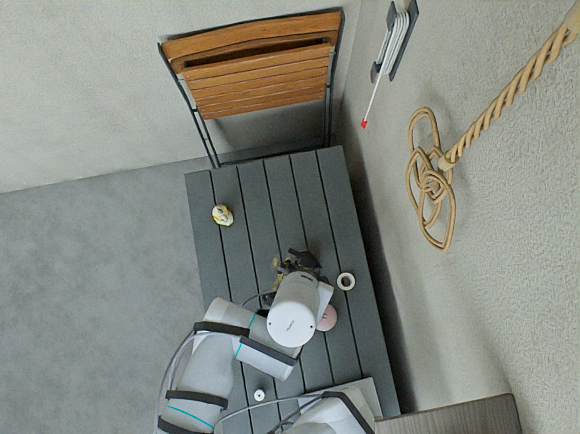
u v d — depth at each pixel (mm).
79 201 2182
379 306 1927
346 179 1642
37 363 2062
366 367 1537
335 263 1593
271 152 2221
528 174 644
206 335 1185
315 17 1317
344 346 1548
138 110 1690
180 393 1120
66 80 1436
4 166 1925
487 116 634
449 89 850
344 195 1633
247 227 1618
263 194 1634
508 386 834
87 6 1156
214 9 1253
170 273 2127
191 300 2107
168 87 1579
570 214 568
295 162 1653
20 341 2078
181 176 2201
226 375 1151
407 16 953
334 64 1556
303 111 1949
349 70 1661
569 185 560
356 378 1532
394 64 1116
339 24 1356
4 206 2178
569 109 535
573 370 620
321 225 1615
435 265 1111
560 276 613
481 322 902
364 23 1348
